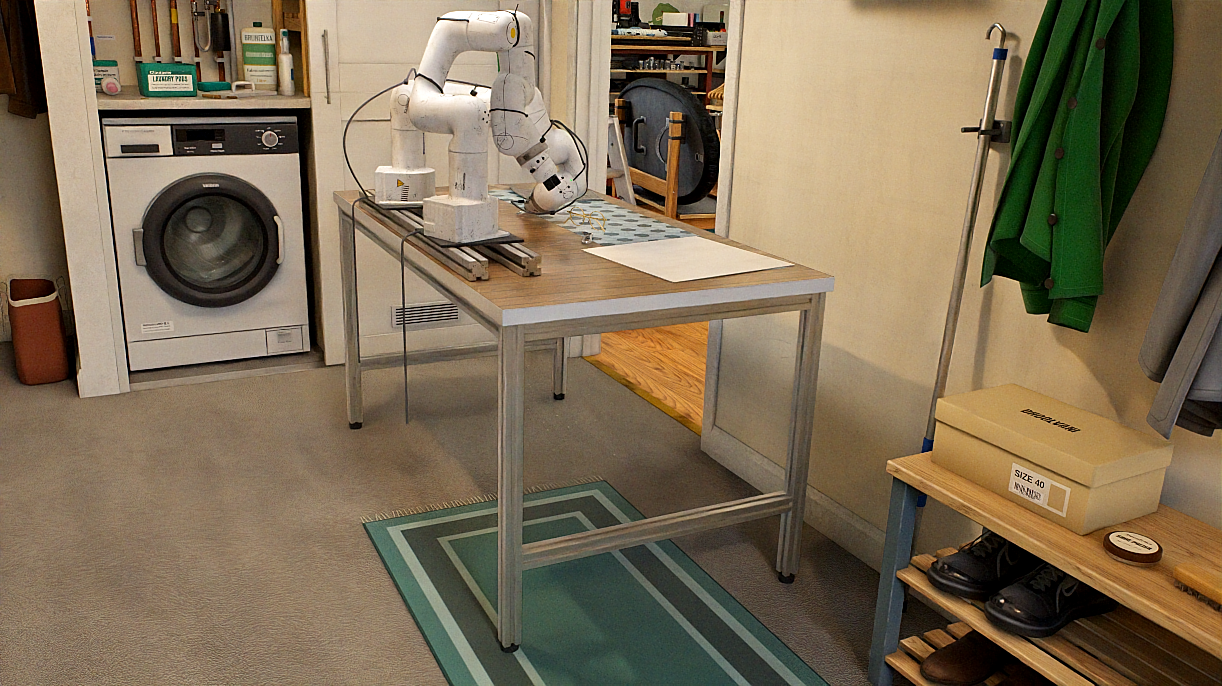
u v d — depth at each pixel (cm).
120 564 229.1
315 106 332.7
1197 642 134.8
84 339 319.8
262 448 291.9
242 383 341.7
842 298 240.0
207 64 381.2
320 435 302.2
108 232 314.4
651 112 512.8
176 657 197.2
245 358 366.0
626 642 206.0
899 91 216.3
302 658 198.2
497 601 218.8
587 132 356.3
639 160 536.1
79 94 300.3
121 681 189.6
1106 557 152.4
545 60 364.1
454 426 312.3
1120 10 160.2
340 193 285.3
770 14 251.9
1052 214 165.1
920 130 212.3
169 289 338.9
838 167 236.1
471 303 195.4
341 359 361.1
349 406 305.1
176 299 344.9
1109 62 163.4
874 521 238.8
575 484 275.7
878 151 223.9
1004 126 190.9
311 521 251.3
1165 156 165.8
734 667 199.2
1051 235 166.6
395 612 214.5
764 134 259.5
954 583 177.2
